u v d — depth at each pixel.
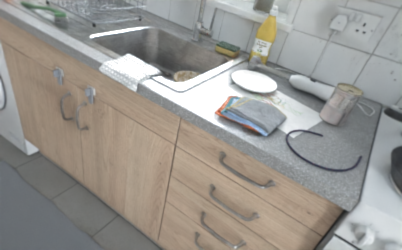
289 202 0.750
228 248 0.980
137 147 1.042
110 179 1.258
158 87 0.838
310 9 1.054
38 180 1.578
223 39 1.296
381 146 0.812
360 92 0.819
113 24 1.221
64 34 1.016
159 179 1.047
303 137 0.765
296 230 0.776
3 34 1.238
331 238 0.689
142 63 0.921
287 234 0.801
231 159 0.802
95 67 0.920
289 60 1.168
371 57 1.011
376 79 1.030
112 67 0.870
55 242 1.315
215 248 1.023
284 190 0.743
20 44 1.196
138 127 0.988
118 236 1.395
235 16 1.221
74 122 1.225
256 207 0.825
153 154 1.004
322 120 0.866
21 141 1.647
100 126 1.124
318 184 0.636
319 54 1.097
